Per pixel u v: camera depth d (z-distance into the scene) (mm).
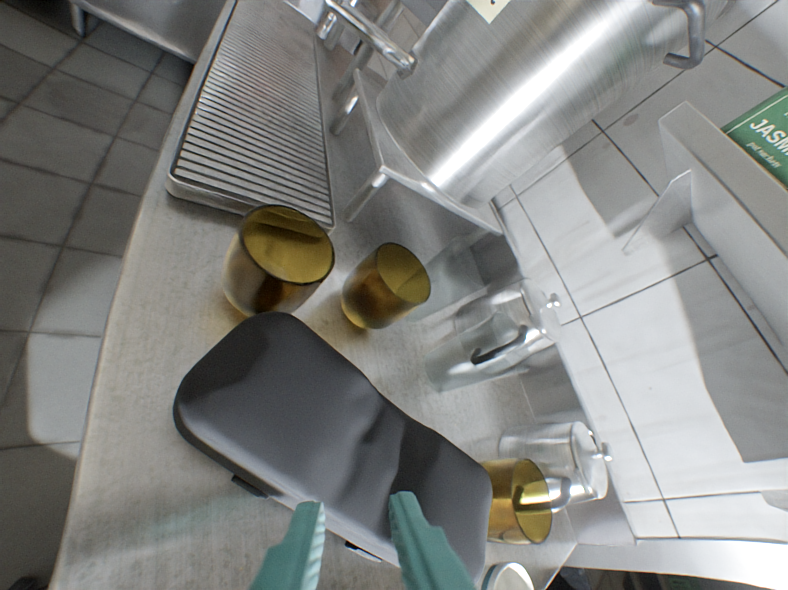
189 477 169
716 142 221
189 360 203
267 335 177
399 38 1128
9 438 542
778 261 197
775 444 284
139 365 180
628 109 462
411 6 437
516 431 393
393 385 321
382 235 449
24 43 937
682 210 335
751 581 277
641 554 356
